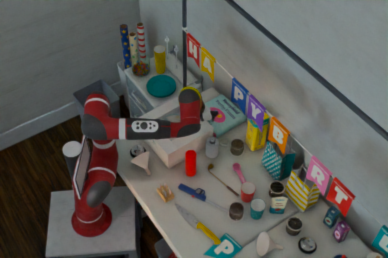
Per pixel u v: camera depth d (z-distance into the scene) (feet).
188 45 8.333
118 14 11.413
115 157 8.252
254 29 8.060
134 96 10.503
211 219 8.123
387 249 6.127
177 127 7.056
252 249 7.801
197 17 9.491
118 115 12.016
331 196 6.671
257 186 8.529
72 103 12.333
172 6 10.180
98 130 6.936
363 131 6.895
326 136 7.663
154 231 10.674
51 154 11.918
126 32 11.053
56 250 8.454
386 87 6.183
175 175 8.653
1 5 9.635
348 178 7.651
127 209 8.963
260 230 8.008
